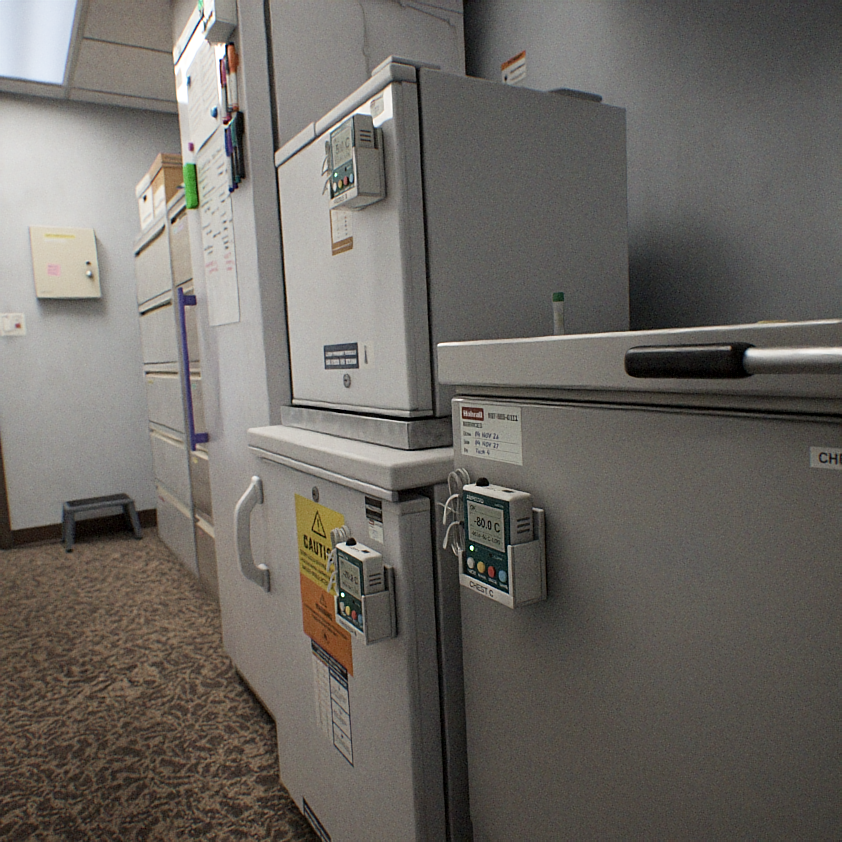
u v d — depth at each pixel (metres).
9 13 2.687
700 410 0.530
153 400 3.426
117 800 1.476
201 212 1.752
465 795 0.934
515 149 1.022
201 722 1.777
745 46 1.106
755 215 1.119
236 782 1.519
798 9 1.030
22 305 3.542
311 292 1.221
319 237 1.167
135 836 1.361
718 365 0.440
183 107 1.810
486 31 1.660
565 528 0.673
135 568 3.142
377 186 0.944
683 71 1.208
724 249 1.173
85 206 3.661
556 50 1.467
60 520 3.700
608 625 0.635
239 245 1.508
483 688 0.828
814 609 0.465
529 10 1.526
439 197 0.959
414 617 0.874
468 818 0.939
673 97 1.230
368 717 0.999
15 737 1.748
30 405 3.591
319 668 1.155
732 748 0.532
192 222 1.847
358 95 0.992
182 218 2.519
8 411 3.541
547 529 0.697
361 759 1.037
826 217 1.024
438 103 0.948
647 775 0.612
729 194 1.155
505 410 0.737
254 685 1.764
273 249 1.430
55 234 3.519
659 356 0.480
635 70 1.296
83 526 3.757
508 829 0.812
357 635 0.886
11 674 2.111
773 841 0.509
